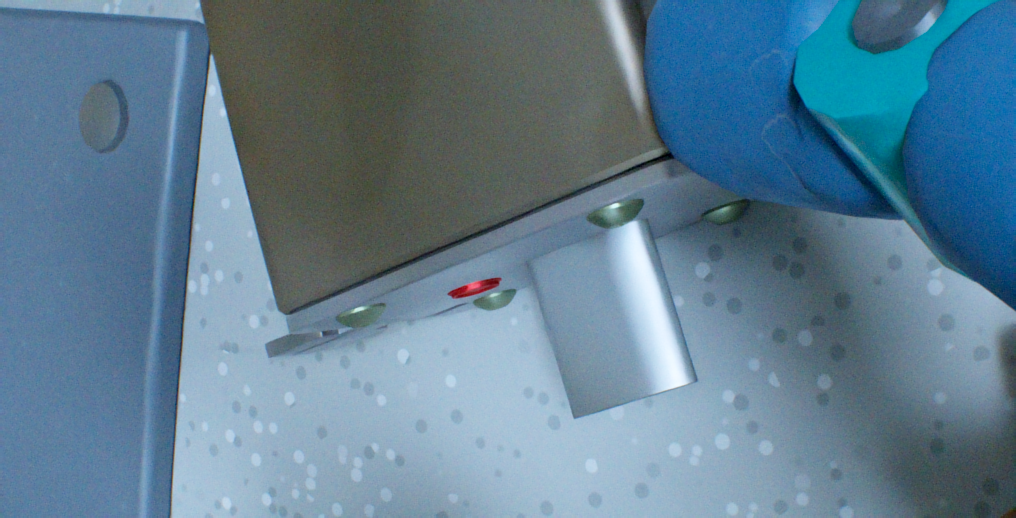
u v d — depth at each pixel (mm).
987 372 114
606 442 136
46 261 177
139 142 165
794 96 65
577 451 138
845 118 58
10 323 182
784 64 65
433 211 110
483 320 144
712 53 71
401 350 150
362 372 153
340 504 156
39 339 178
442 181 110
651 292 115
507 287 135
